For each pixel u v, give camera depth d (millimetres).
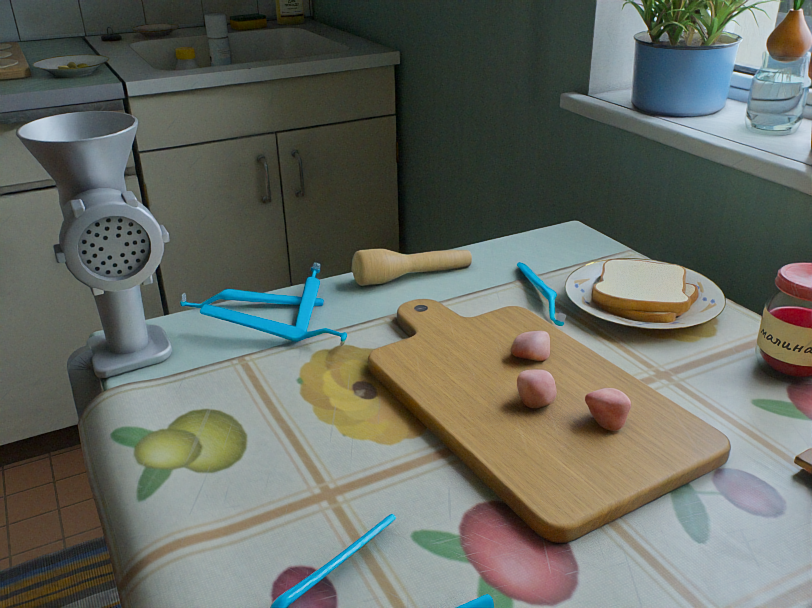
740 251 1076
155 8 2074
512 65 1451
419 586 554
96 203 684
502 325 841
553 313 880
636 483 618
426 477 654
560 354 788
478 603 516
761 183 1020
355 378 787
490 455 652
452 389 737
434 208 1867
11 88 1517
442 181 1799
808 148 1006
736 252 1082
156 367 818
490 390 734
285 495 639
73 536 1650
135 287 799
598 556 575
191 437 708
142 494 639
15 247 1610
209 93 1657
